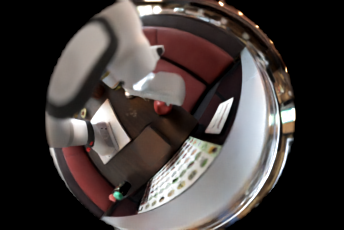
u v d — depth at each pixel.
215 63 0.393
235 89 0.184
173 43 0.438
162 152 0.213
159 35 0.400
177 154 0.279
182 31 0.294
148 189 0.185
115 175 0.262
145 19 0.231
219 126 0.161
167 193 0.108
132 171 0.283
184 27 0.259
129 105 0.346
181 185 0.108
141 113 0.342
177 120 0.345
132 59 0.071
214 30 0.173
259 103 0.053
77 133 0.101
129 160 0.295
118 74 0.083
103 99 0.344
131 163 0.292
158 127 0.335
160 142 0.219
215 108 0.277
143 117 0.339
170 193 0.103
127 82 0.103
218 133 0.159
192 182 0.095
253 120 0.058
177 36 0.351
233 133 0.090
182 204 0.051
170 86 0.129
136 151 0.208
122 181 0.258
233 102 0.166
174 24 0.257
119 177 0.263
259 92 0.056
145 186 0.250
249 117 0.069
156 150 0.214
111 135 0.285
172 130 0.336
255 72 0.069
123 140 0.295
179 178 0.136
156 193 0.132
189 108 0.657
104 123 0.279
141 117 0.339
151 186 0.195
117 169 0.274
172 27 0.294
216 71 0.449
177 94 0.135
